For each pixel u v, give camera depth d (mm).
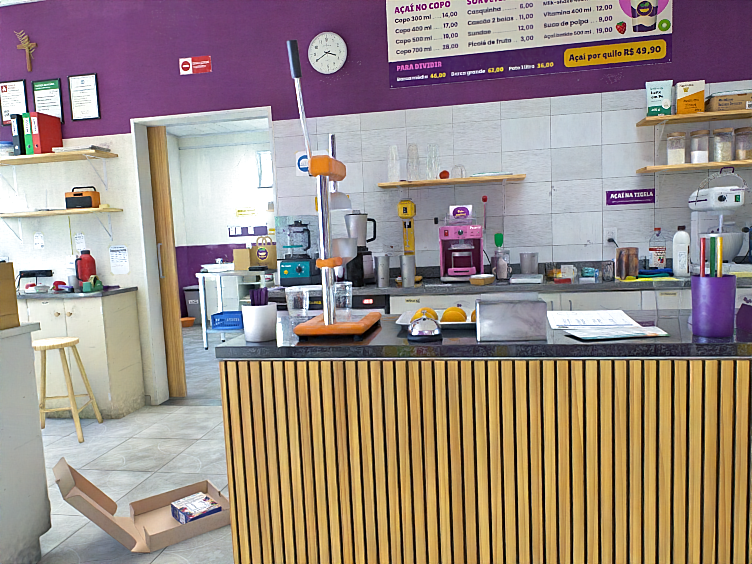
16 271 4211
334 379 1259
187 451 3175
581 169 3408
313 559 1315
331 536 1301
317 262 1350
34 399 2123
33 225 4143
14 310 2034
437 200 3585
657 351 1149
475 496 1234
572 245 3464
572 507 1198
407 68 3531
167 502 2522
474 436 1221
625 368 1143
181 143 8271
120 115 3925
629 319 1440
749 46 3180
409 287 3042
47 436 3537
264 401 1296
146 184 4041
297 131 3704
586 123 3376
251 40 3699
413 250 3437
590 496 1183
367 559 1297
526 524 1214
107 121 3948
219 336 6949
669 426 1139
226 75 3755
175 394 4267
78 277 3901
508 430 1200
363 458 1266
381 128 3602
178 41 3791
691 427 1131
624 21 3278
